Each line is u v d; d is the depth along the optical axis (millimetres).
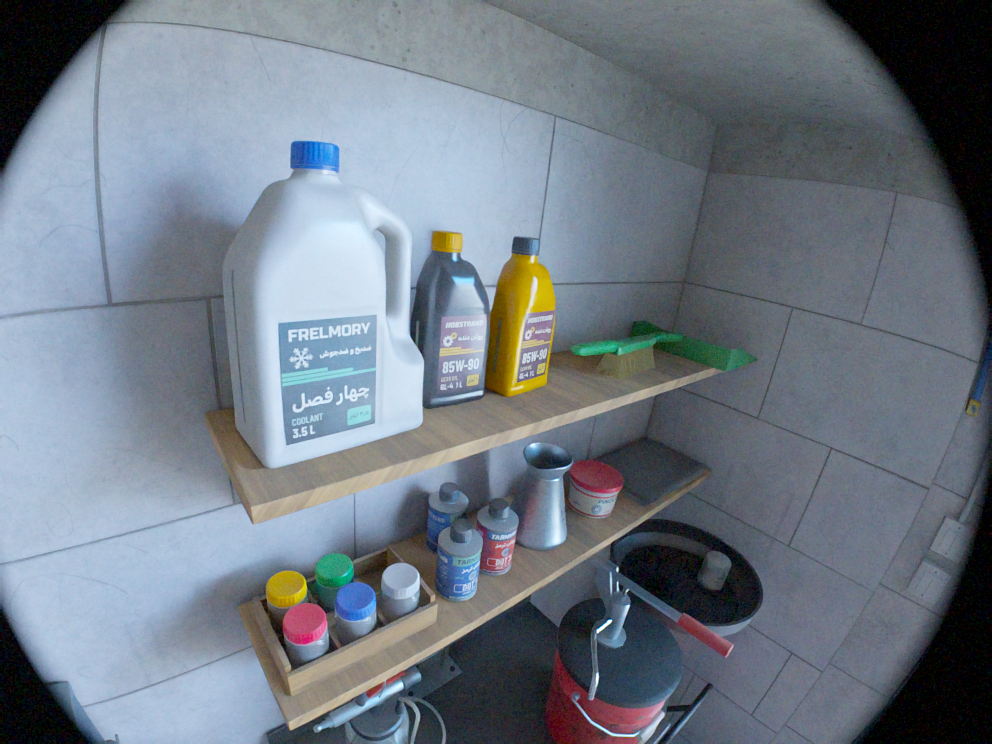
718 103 898
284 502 406
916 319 814
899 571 924
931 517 861
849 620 985
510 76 653
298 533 699
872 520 931
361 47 509
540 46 666
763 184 1007
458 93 612
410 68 557
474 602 725
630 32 622
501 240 755
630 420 1284
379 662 606
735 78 730
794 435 1050
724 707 1283
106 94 371
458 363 607
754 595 1046
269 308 385
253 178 492
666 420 1320
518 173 729
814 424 1010
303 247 387
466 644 1102
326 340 431
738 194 1057
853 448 949
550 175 774
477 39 598
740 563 1136
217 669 683
